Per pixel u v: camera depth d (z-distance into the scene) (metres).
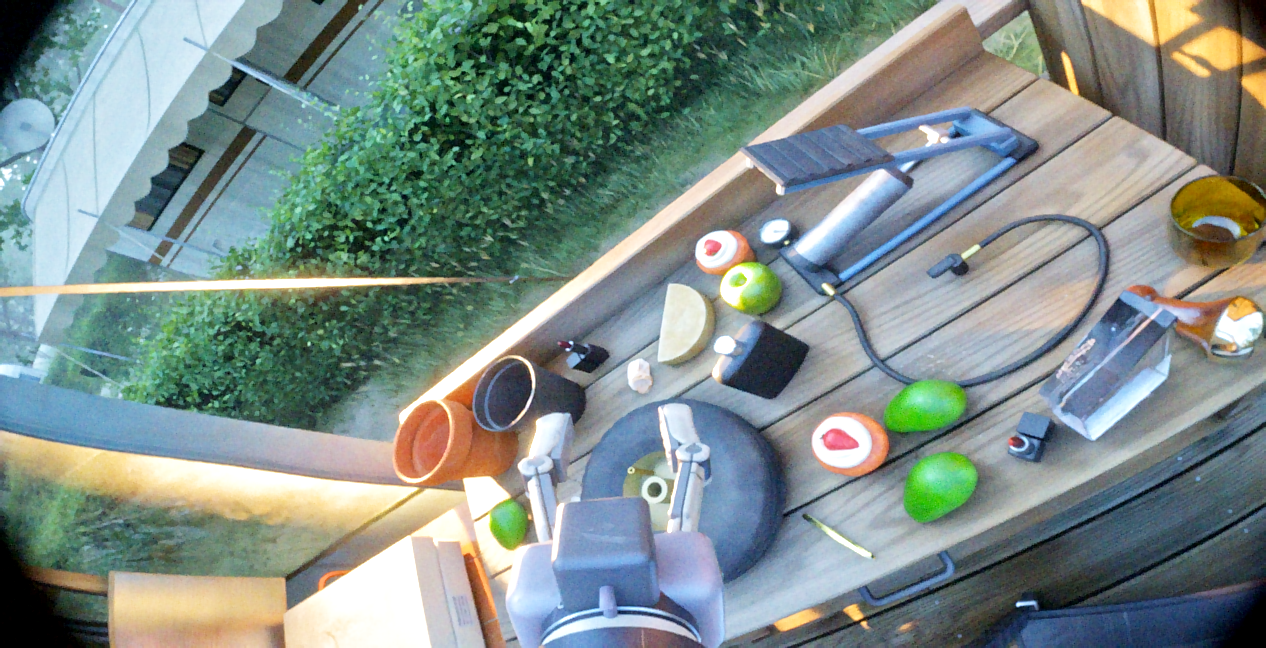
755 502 0.597
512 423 0.797
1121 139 0.575
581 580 0.132
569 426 0.247
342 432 4.151
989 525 0.522
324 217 3.211
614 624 0.131
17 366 13.273
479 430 0.884
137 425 0.775
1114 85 0.681
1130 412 0.487
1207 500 0.999
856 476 0.617
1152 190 0.541
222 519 4.686
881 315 0.669
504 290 3.474
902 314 0.654
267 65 4.535
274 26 4.308
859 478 0.627
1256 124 0.499
